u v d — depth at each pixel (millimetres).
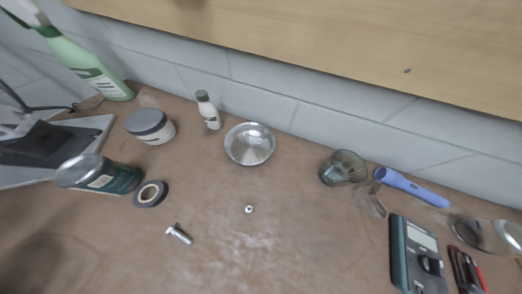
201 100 302
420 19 140
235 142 367
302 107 316
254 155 347
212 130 400
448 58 155
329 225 277
